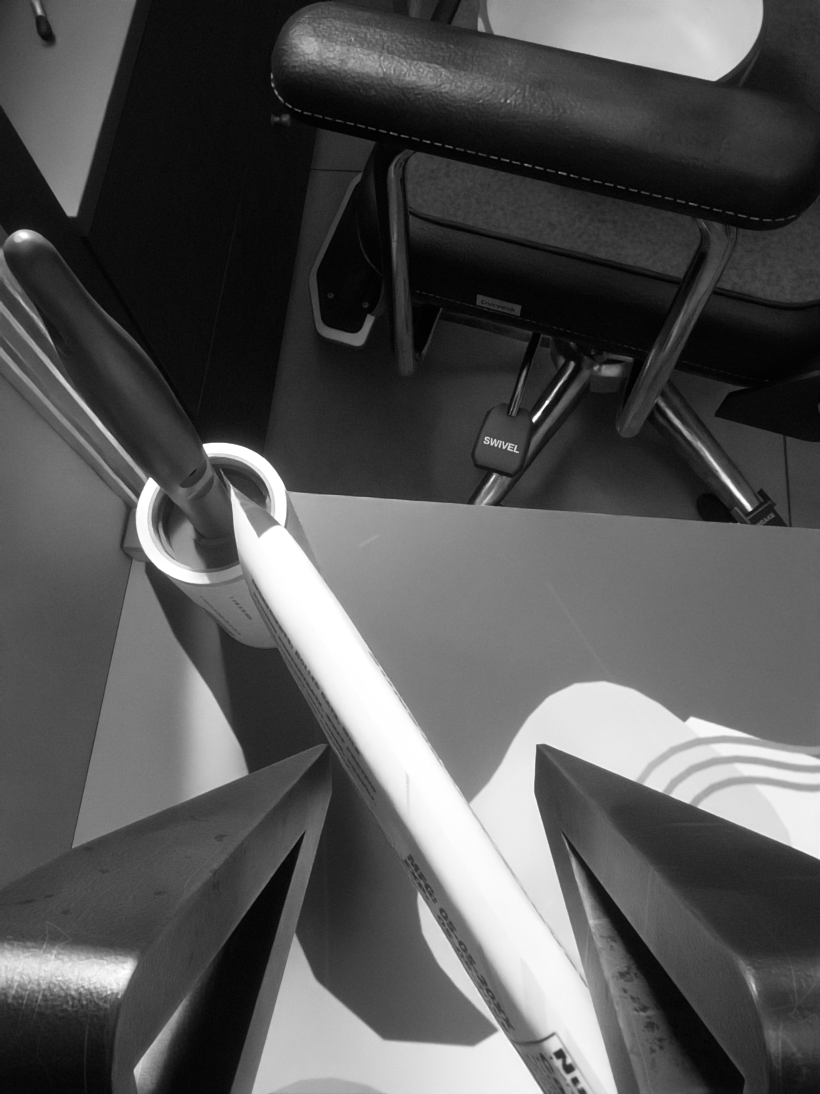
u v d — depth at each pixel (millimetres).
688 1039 97
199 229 774
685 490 1138
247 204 926
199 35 735
